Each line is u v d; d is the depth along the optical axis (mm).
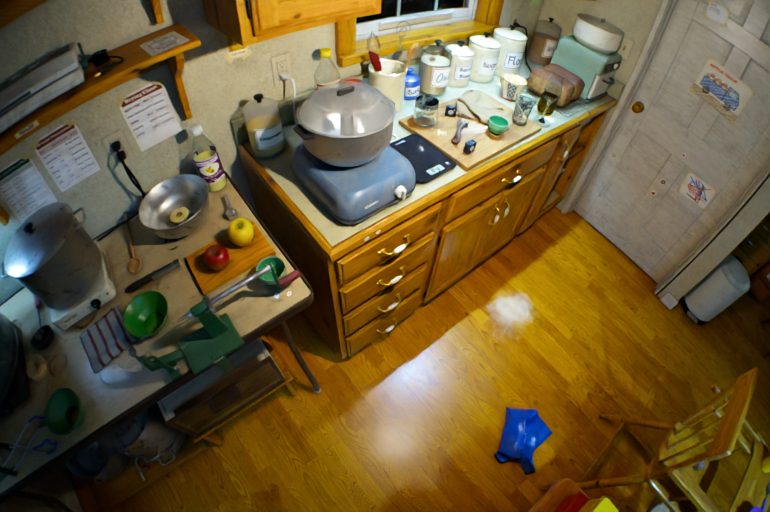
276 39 1022
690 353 1815
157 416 1201
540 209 2040
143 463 1323
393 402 1632
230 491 1345
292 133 1251
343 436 1530
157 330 805
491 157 1223
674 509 870
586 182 2175
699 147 1463
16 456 591
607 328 1900
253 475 1397
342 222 992
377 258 1147
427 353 1779
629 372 1747
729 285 1622
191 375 808
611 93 1653
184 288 931
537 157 1447
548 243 2231
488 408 1632
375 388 1666
